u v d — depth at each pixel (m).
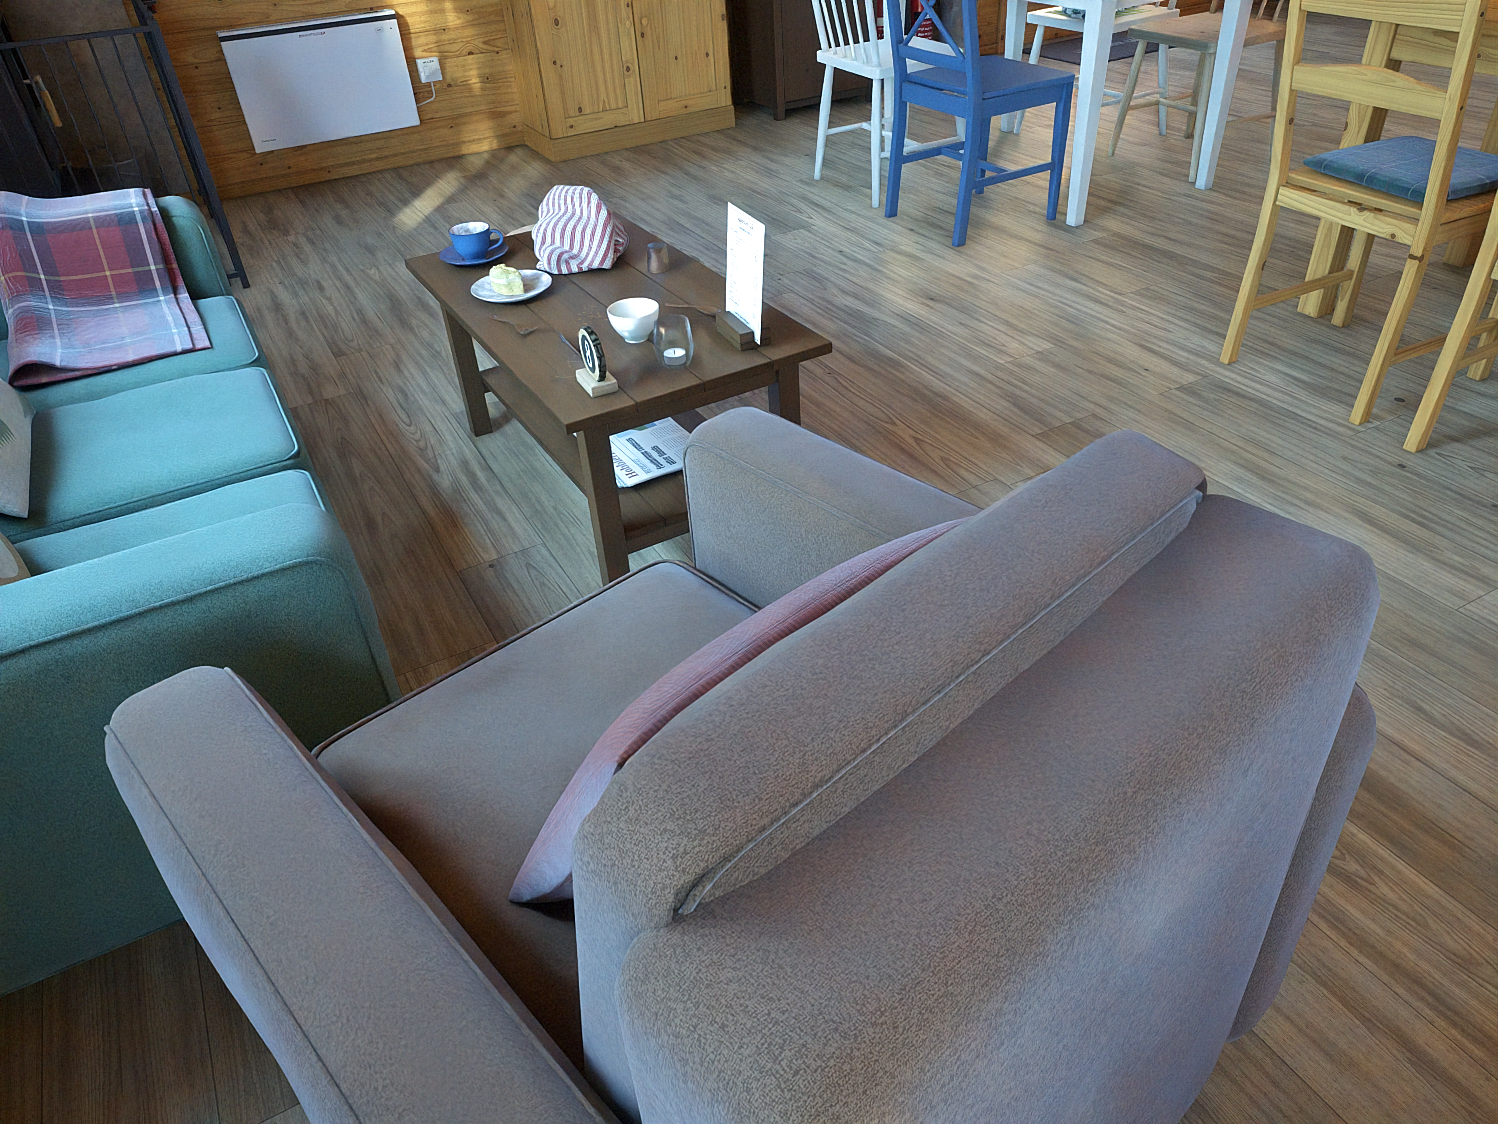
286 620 1.186
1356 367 2.648
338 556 1.204
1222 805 0.645
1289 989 1.332
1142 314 2.975
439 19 4.439
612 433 1.847
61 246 2.129
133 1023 1.384
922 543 0.857
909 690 0.593
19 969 1.238
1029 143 4.390
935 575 0.658
